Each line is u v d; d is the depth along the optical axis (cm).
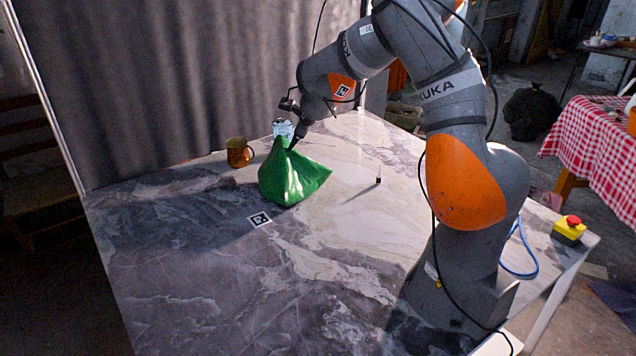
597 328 197.4
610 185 215.1
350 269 112.5
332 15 167.1
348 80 112.1
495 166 77.2
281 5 151.7
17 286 212.7
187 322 97.2
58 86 120.1
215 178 148.7
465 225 78.7
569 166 248.3
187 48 137.7
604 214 272.8
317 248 119.2
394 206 136.7
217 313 99.6
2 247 236.6
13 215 193.9
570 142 249.6
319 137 176.5
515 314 101.5
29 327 192.2
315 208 135.0
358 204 137.2
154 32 128.9
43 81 117.0
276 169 136.4
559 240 122.9
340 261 115.0
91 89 126.0
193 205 135.2
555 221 131.4
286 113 176.9
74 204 260.2
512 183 77.6
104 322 195.5
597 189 226.2
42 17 110.0
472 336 94.6
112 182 144.6
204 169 153.7
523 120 356.2
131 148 142.6
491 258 89.4
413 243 121.7
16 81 210.8
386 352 91.6
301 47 165.9
